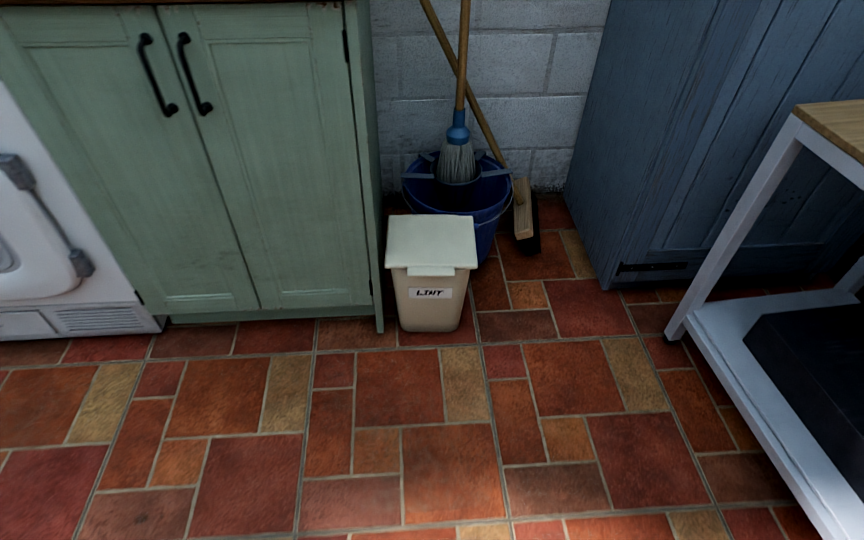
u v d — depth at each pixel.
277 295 1.246
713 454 1.140
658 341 1.361
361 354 1.333
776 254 1.382
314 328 1.395
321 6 0.774
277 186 1.019
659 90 1.122
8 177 0.948
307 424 1.194
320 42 0.813
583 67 1.490
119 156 0.947
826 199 1.255
